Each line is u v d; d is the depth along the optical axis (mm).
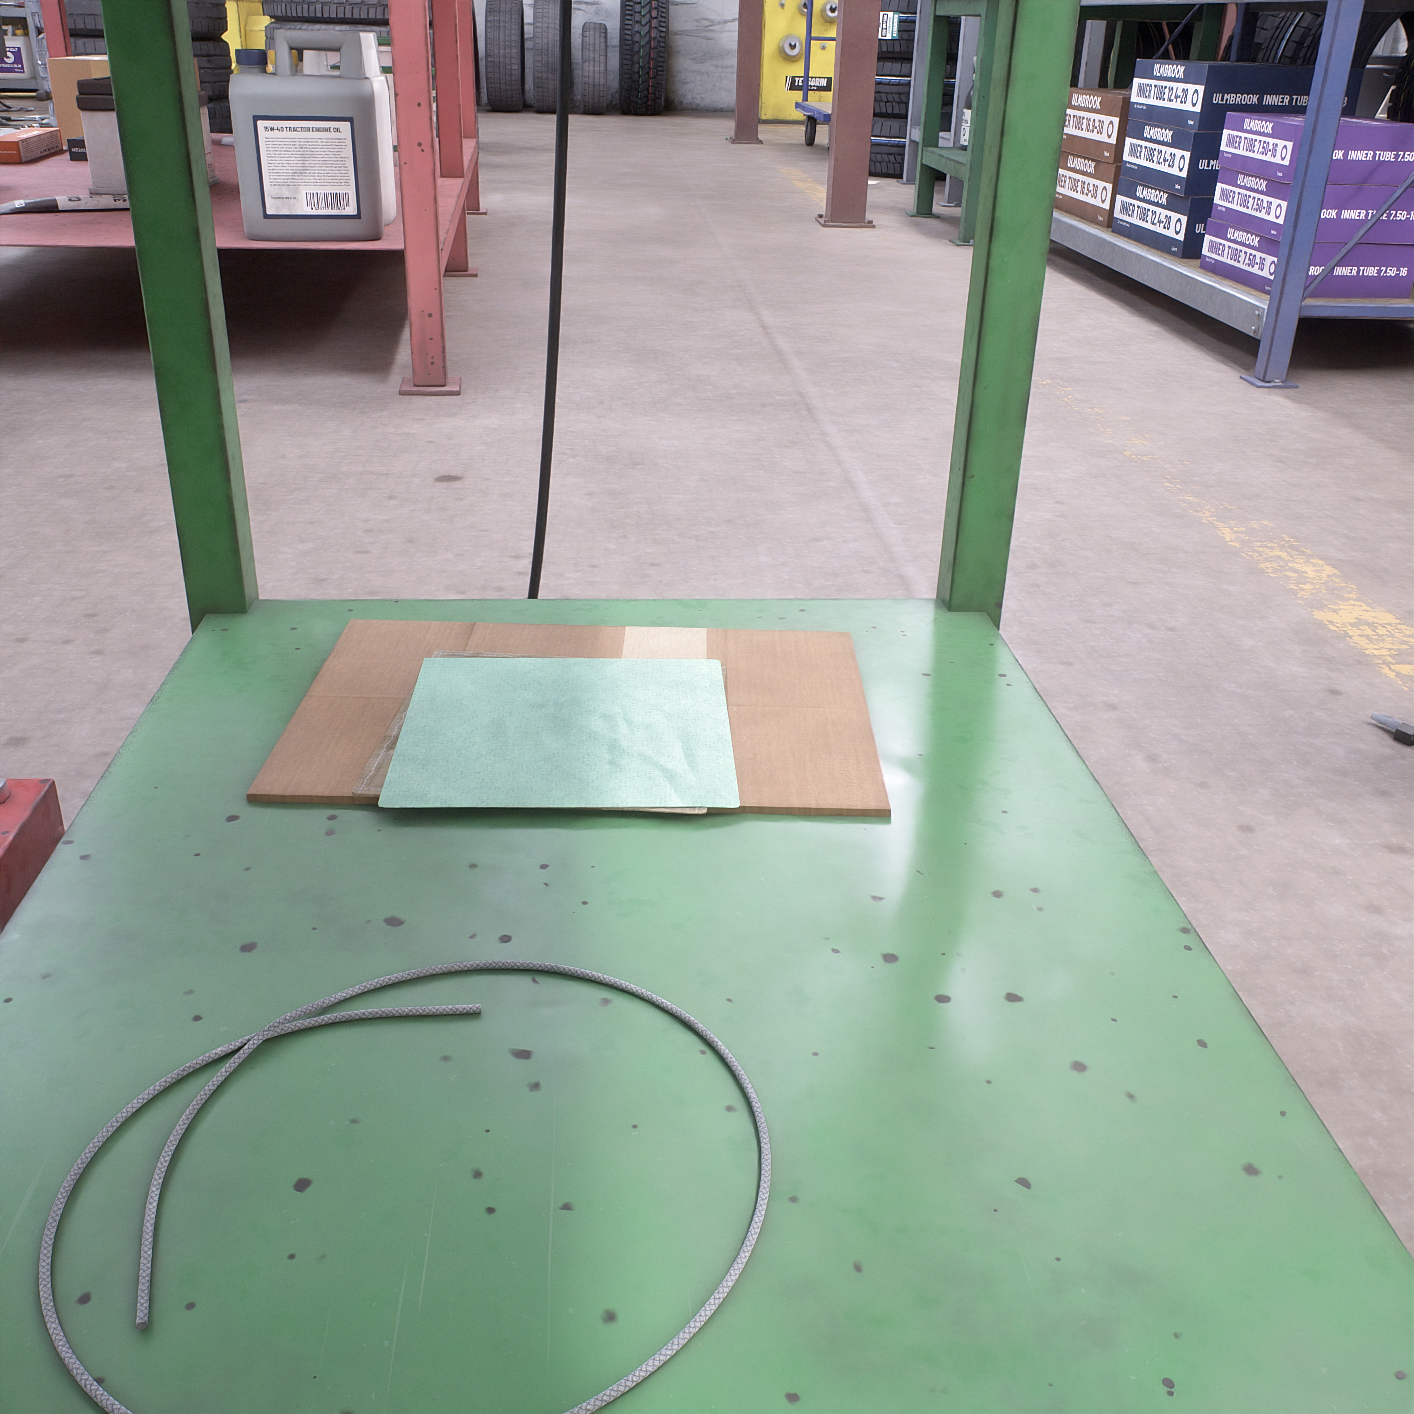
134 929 557
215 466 808
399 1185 439
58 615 1310
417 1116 467
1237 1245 427
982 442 835
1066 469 1836
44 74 4941
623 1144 458
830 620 864
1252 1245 427
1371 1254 425
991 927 574
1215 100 2616
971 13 3605
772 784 668
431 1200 434
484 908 576
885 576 1462
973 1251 422
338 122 2040
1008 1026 517
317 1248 416
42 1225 421
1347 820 1031
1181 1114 478
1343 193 2299
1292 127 2270
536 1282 407
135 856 604
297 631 827
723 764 680
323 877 594
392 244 2102
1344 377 2380
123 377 2148
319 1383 375
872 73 3803
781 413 2059
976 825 647
